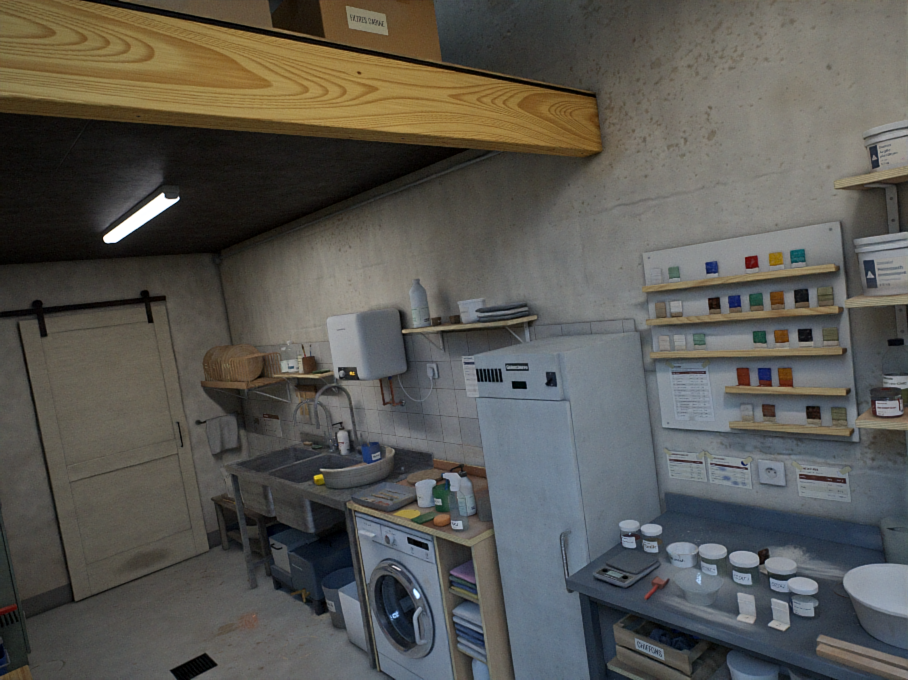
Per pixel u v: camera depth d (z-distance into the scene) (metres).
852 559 1.777
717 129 1.973
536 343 2.407
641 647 1.854
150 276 4.880
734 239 1.972
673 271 2.133
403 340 3.393
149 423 4.793
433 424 3.333
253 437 5.262
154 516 4.795
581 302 2.482
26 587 4.272
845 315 1.772
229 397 5.273
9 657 3.558
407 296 3.336
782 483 1.988
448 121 1.775
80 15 1.155
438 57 1.852
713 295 2.052
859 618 1.454
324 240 3.889
